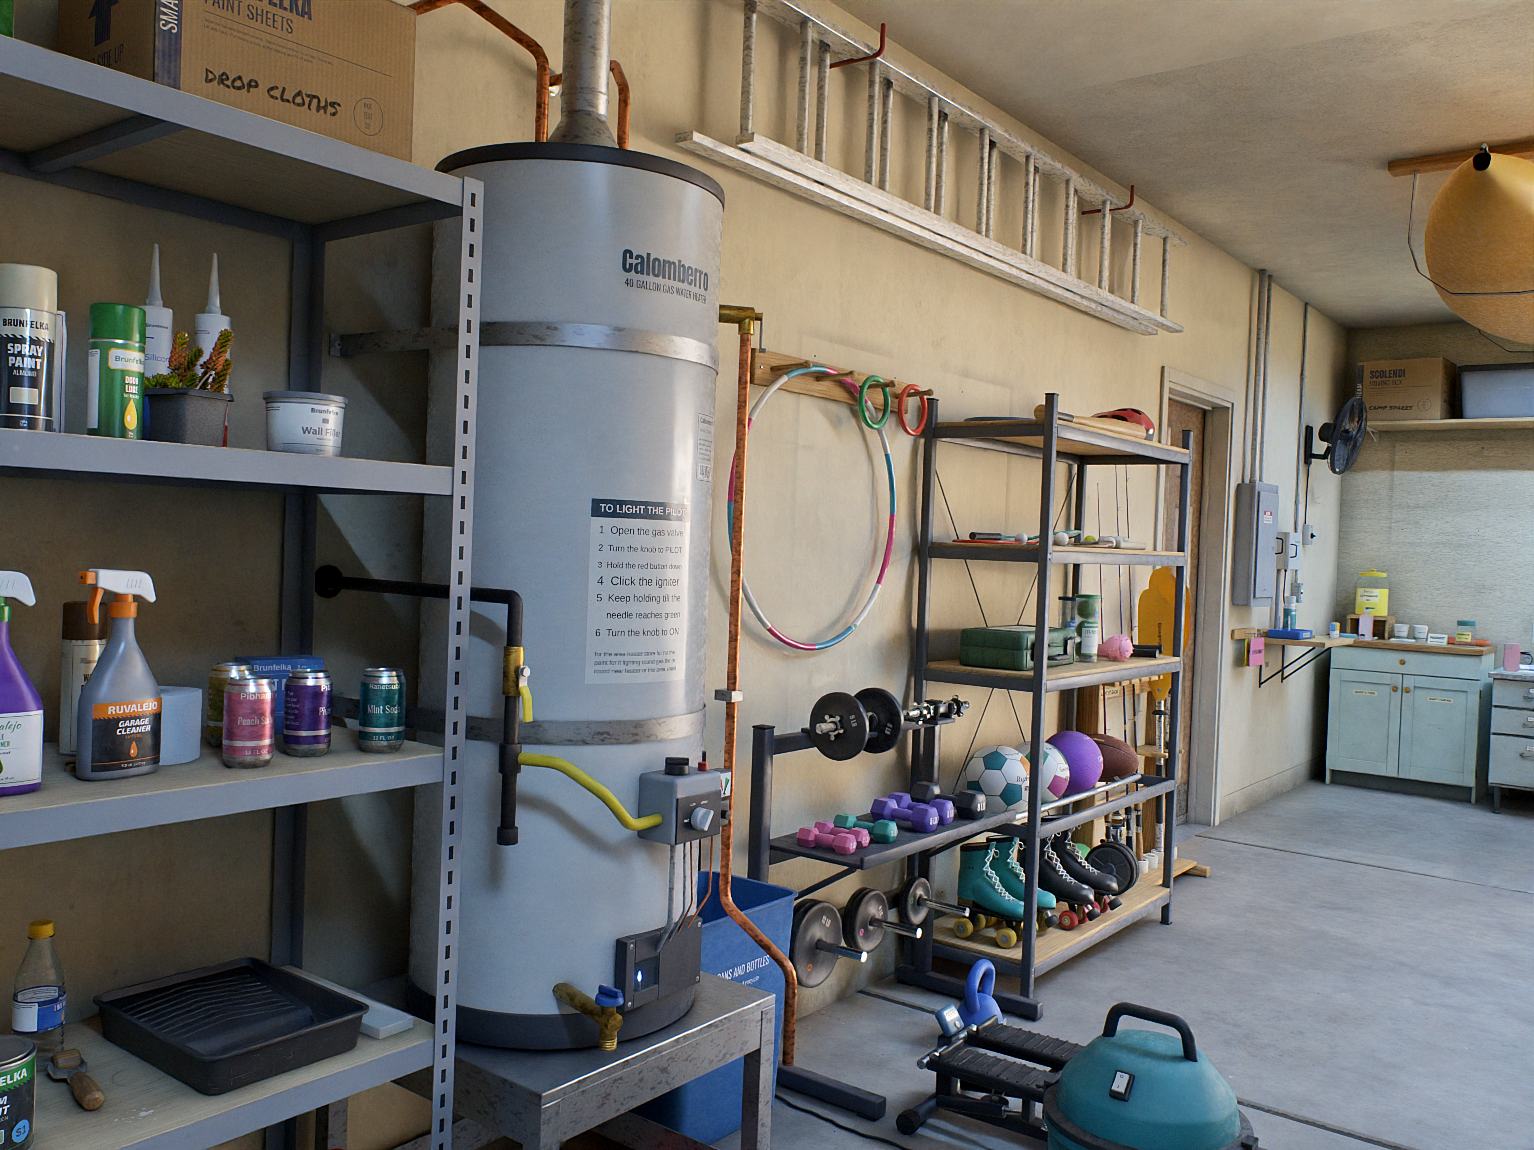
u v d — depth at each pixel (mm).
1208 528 6182
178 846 2059
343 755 1862
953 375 3997
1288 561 6708
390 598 2363
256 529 2145
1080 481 4701
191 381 1722
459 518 1913
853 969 3678
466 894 2073
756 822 3077
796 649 3390
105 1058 1800
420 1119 2468
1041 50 3664
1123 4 3337
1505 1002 3817
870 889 3390
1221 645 6160
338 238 2145
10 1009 1867
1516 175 3703
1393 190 4898
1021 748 4031
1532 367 6931
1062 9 3382
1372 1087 3158
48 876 1902
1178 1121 2043
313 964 2266
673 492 2130
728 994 2348
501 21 2187
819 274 3403
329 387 2244
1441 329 7549
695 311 2159
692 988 2270
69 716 1775
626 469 2068
